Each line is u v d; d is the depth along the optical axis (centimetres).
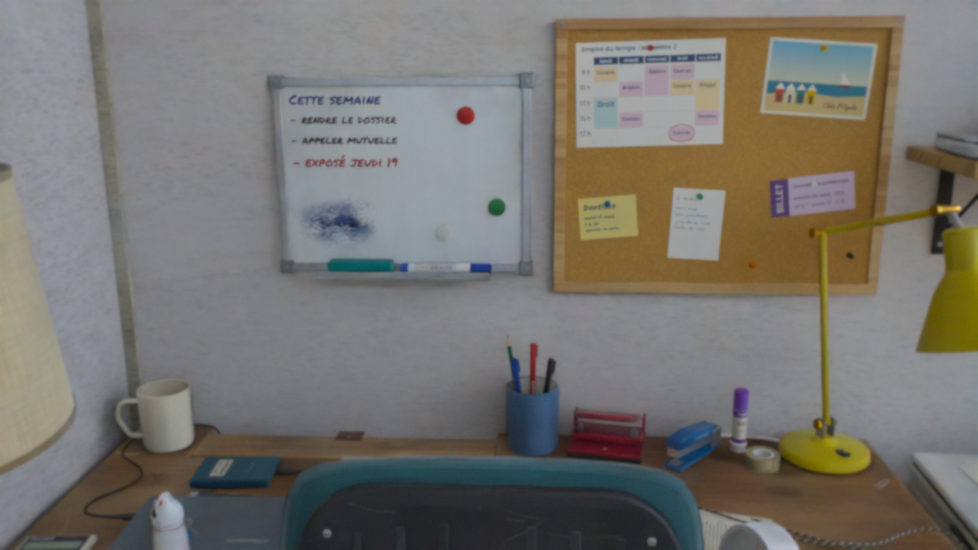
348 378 140.9
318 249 135.1
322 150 131.4
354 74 129.5
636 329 136.2
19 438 61.4
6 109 109.8
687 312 135.0
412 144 130.4
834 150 126.7
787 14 123.9
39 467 117.6
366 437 137.7
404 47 128.1
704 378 137.4
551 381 134.1
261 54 129.6
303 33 128.5
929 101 125.6
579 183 130.0
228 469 124.8
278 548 103.3
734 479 123.6
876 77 124.0
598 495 79.0
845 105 125.1
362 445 135.0
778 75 124.6
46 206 118.8
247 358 141.2
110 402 136.9
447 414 141.4
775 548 89.5
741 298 134.0
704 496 119.0
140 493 120.8
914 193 128.7
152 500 114.7
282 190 132.8
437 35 127.4
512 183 130.9
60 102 122.1
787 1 123.5
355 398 141.7
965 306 98.0
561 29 124.5
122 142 134.0
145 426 132.1
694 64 124.9
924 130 126.5
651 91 126.2
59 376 67.3
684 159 128.3
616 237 131.6
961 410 136.2
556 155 128.7
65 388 68.3
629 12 125.1
